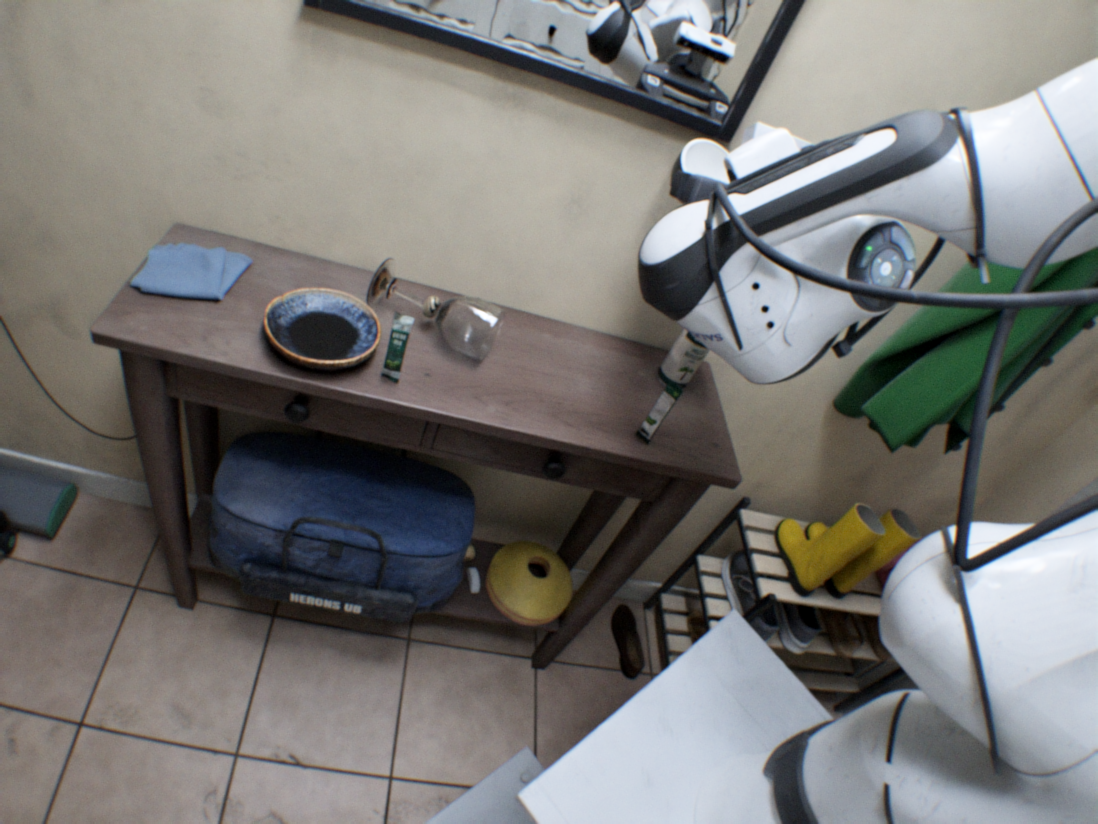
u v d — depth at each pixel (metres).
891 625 0.346
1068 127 0.324
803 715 0.652
